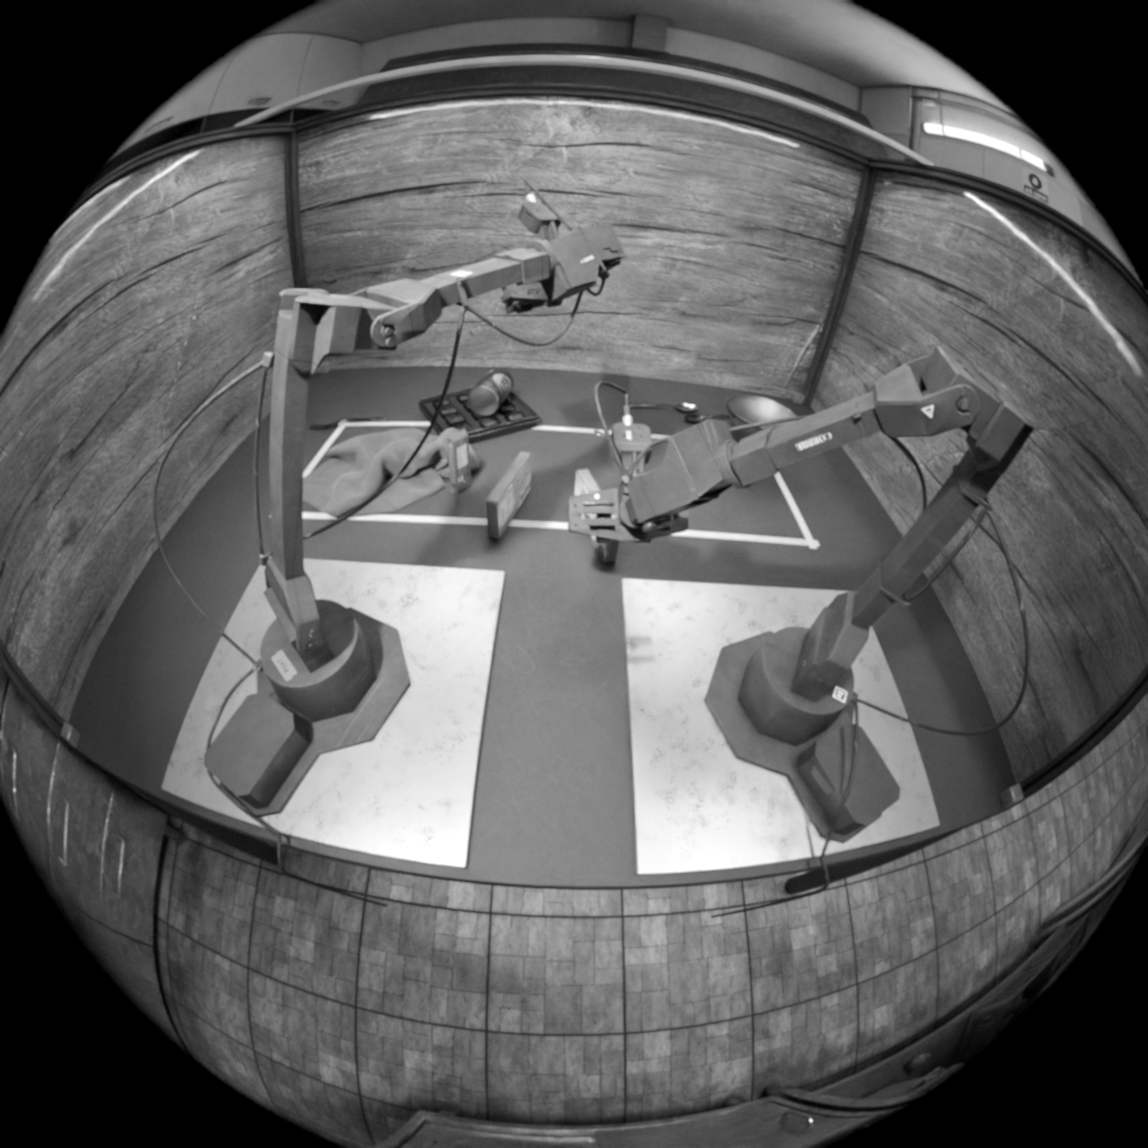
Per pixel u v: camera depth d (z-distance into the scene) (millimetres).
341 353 293
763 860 419
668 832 441
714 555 759
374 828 412
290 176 745
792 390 1262
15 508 269
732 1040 723
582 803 468
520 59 480
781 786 481
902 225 714
